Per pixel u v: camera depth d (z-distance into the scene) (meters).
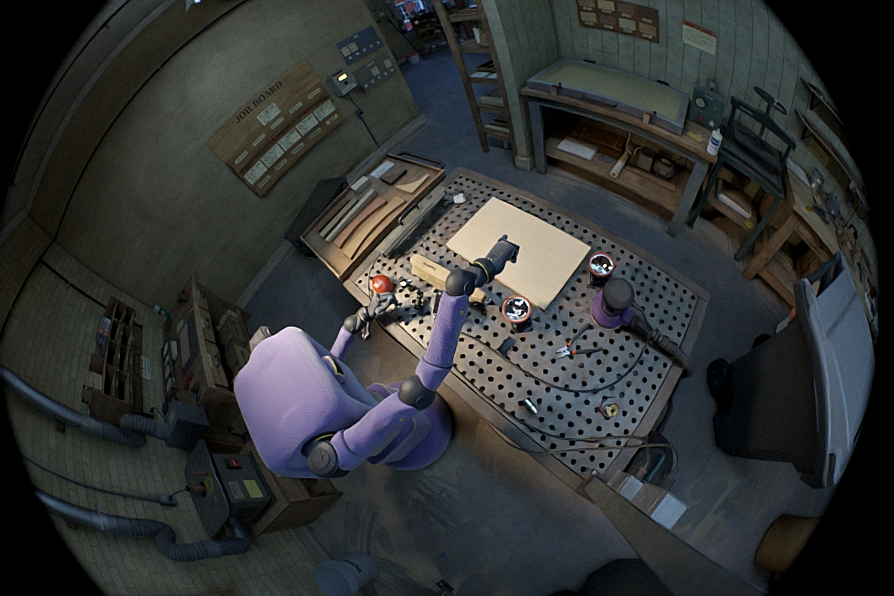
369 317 0.983
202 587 0.434
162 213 1.615
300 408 0.654
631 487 0.376
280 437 0.619
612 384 0.682
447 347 0.632
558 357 0.774
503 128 2.253
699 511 0.769
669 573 0.103
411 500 1.451
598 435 0.642
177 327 1.682
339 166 2.830
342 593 0.989
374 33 2.008
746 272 1.155
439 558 1.217
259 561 0.919
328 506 1.544
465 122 2.949
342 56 2.005
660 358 0.658
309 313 2.387
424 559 1.234
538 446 0.689
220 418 1.815
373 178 1.639
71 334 0.651
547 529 1.132
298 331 0.844
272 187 2.402
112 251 1.284
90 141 0.599
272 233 2.682
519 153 2.182
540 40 1.396
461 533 1.269
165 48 0.716
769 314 0.997
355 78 2.273
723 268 1.312
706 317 1.268
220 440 1.494
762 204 0.992
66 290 0.698
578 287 0.849
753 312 1.085
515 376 0.802
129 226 1.365
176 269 1.976
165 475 0.881
